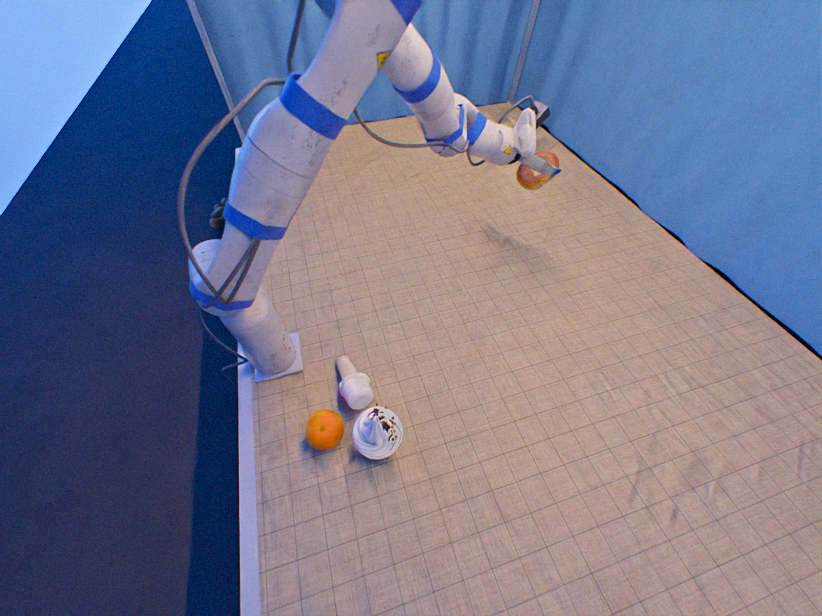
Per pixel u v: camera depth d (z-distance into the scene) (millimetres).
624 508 575
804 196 716
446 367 740
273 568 530
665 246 966
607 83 1092
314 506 581
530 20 1303
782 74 699
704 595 505
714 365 736
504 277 900
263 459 628
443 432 655
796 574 519
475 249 966
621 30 1006
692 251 947
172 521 1215
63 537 1189
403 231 1017
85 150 2841
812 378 716
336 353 764
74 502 1254
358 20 300
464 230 1017
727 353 754
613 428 656
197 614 1062
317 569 529
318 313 833
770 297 811
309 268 927
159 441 1386
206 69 3969
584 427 658
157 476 1305
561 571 524
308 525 564
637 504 578
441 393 703
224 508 1238
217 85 3671
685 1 834
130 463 1335
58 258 2049
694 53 846
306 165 385
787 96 704
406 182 1175
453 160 1260
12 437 1401
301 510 577
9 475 1313
